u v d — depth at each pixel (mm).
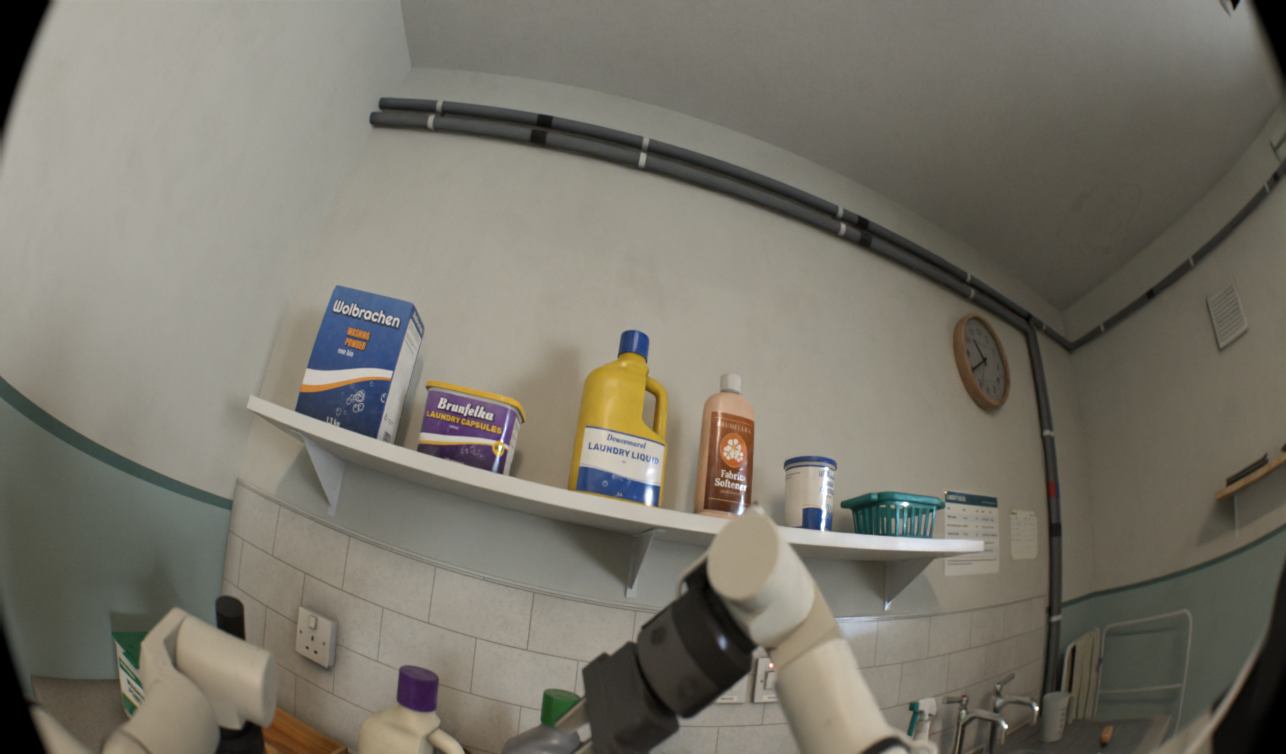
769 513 905
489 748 635
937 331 1202
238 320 619
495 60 1103
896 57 902
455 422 658
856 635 845
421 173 984
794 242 1159
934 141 1088
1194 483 626
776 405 988
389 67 975
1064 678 801
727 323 1026
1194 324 680
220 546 576
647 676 321
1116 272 1158
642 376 767
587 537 815
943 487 1029
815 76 1032
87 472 201
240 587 581
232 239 553
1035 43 662
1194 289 670
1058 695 711
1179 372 771
